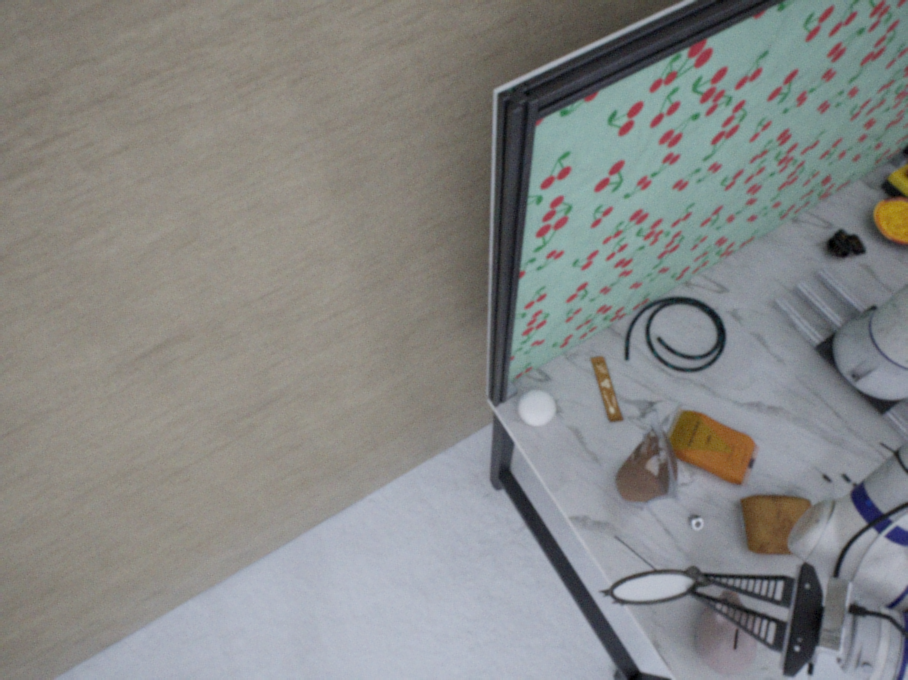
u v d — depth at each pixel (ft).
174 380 3.206
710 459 4.075
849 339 4.270
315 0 1.960
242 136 2.229
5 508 3.311
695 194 3.506
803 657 2.600
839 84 3.344
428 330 4.333
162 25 1.772
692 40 2.117
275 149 2.356
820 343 4.450
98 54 1.741
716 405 4.378
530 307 3.545
